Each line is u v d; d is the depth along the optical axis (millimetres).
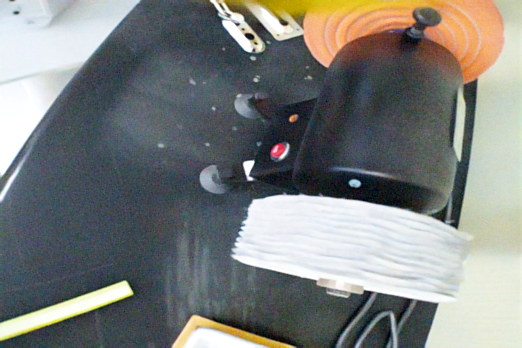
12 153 924
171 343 255
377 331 321
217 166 281
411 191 169
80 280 244
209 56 327
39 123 262
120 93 288
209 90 319
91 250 252
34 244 238
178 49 317
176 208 283
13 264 229
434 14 173
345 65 209
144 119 291
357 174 170
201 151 302
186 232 282
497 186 368
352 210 147
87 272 247
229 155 311
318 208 151
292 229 154
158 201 280
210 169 298
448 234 147
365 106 183
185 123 303
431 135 175
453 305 339
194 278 275
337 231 144
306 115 266
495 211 355
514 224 325
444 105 185
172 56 313
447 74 194
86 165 266
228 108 321
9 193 240
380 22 235
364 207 147
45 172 253
